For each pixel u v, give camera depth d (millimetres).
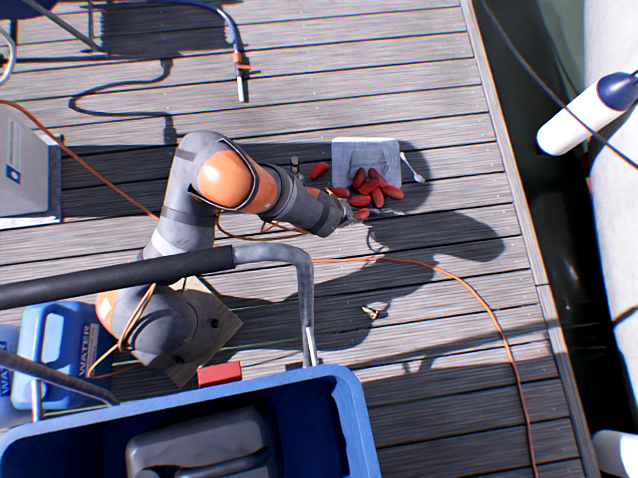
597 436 1620
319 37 1794
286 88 1728
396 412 1444
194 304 1316
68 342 1214
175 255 549
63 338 1215
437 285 1558
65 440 936
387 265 1567
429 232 1605
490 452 1426
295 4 1829
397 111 1724
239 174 905
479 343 1513
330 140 1680
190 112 1685
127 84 1701
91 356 1282
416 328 1516
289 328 1497
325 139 1680
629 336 1723
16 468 783
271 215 1120
